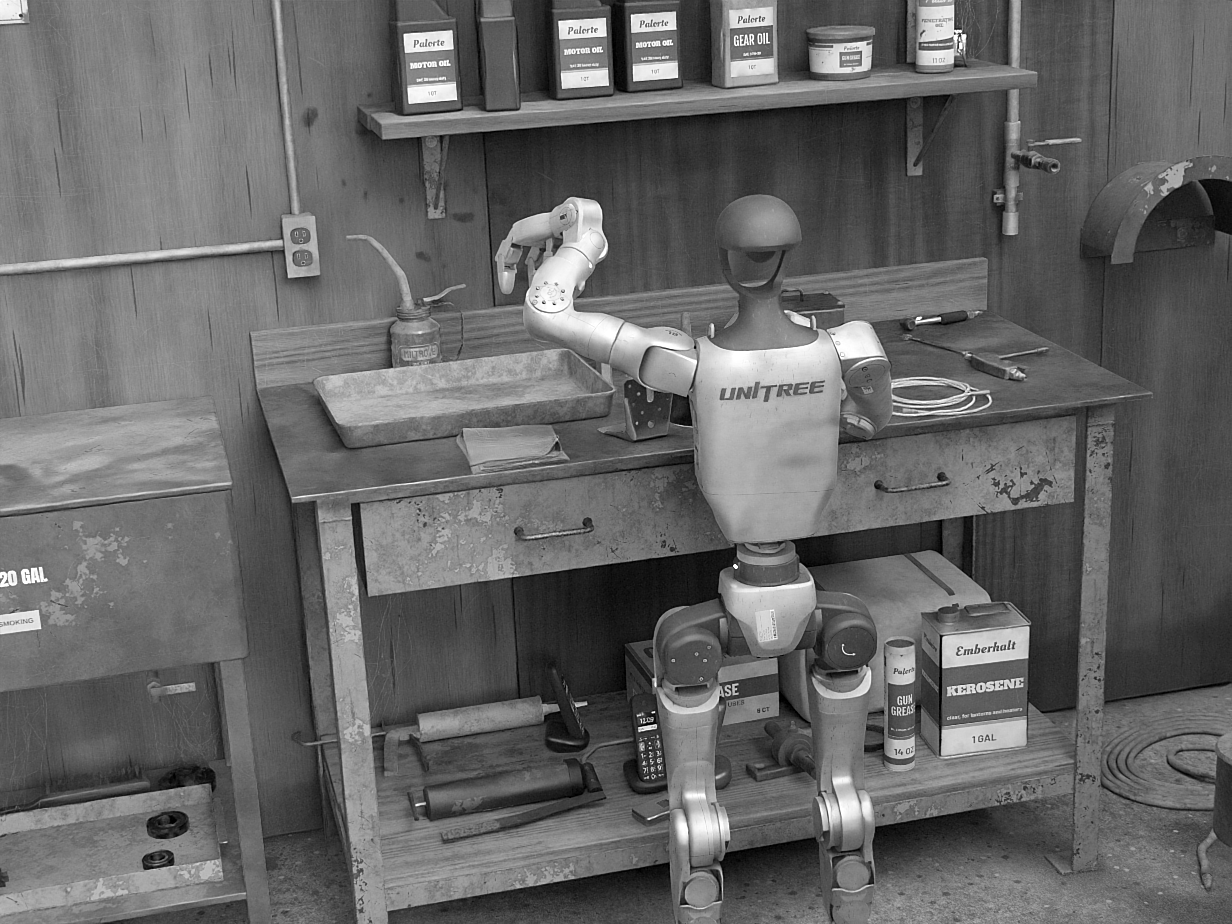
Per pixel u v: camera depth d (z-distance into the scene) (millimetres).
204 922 3424
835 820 2919
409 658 3657
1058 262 3766
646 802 3283
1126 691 4100
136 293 3330
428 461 2965
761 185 3564
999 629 3367
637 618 3756
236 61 3261
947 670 3371
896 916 3345
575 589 3704
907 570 3696
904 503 3158
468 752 3530
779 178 3569
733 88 3322
